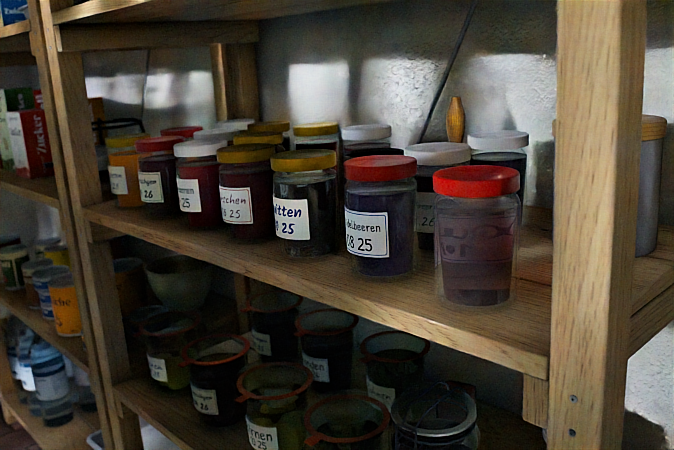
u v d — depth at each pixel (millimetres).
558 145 416
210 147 845
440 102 979
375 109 1085
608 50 378
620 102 384
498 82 898
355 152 850
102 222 1018
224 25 1192
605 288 413
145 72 1604
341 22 1093
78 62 1038
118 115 1823
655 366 820
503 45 879
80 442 1690
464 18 920
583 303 427
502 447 910
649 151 626
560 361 450
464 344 513
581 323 432
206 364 950
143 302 1497
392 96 1045
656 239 666
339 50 1116
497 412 1000
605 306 416
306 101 1208
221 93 1319
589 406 441
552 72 841
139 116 1728
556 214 428
